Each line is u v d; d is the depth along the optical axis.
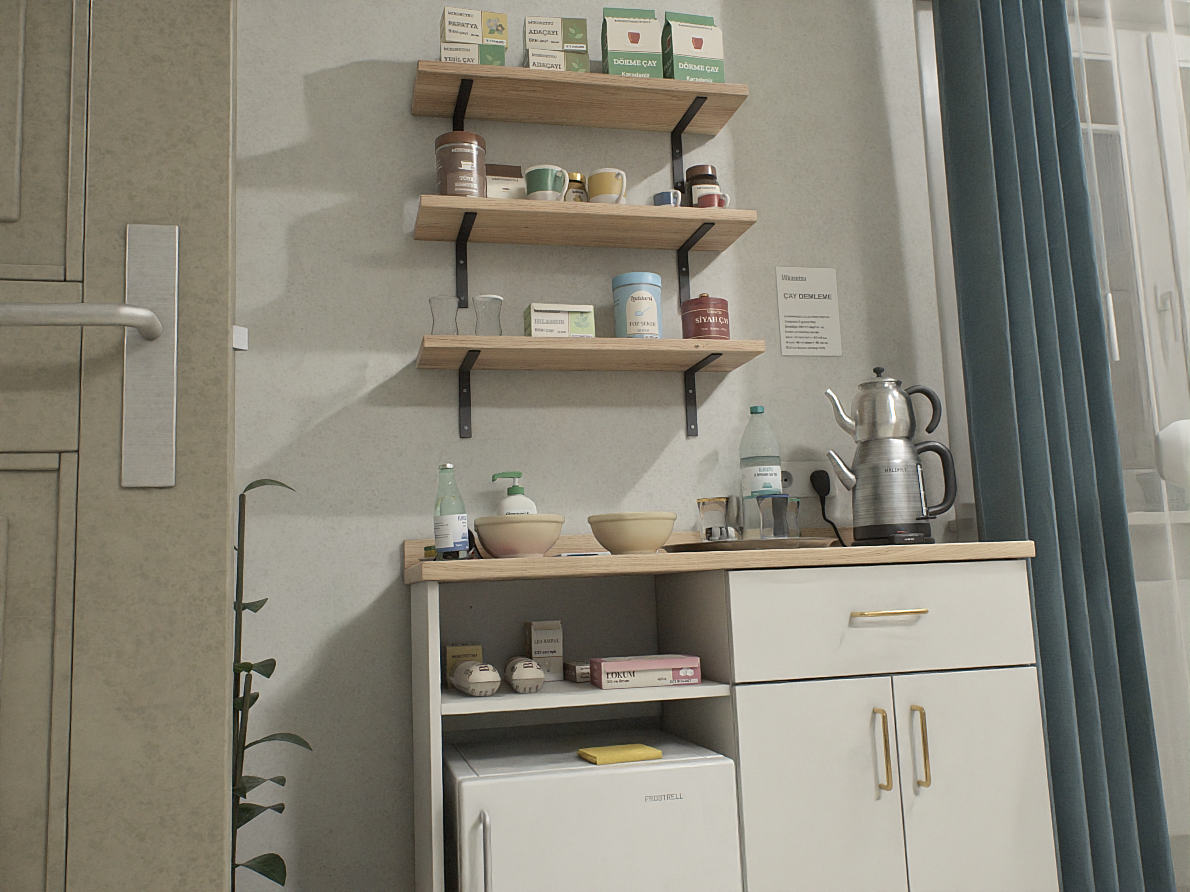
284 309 2.163
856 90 2.562
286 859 2.011
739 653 1.803
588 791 1.664
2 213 0.861
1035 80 2.269
